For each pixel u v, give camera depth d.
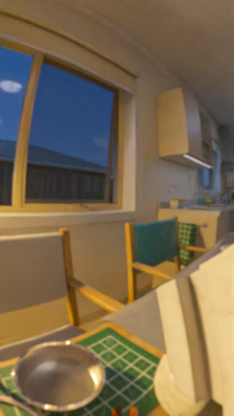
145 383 0.148
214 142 3.316
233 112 2.936
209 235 1.317
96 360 0.172
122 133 1.629
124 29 1.448
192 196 2.369
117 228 1.371
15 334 0.775
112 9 1.202
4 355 0.374
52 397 0.119
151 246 1.000
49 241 0.659
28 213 1.011
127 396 0.128
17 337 0.776
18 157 1.018
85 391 0.136
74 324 0.644
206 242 1.328
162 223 1.119
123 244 1.410
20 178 1.024
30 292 0.550
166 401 0.102
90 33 1.261
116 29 1.435
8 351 0.399
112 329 0.281
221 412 0.072
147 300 0.389
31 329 0.848
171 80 2.181
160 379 0.132
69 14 1.115
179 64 1.921
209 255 0.676
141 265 0.862
